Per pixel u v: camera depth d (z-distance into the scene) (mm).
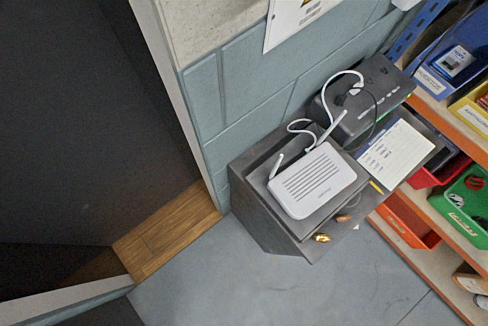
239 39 298
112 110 615
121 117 654
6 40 379
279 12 301
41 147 566
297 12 325
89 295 924
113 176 851
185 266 1361
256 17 287
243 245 1394
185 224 1423
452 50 730
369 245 1398
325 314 1301
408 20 720
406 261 1376
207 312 1299
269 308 1307
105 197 927
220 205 1099
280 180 584
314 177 586
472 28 723
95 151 692
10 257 733
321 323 1289
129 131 720
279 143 691
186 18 226
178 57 258
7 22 364
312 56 475
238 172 667
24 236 793
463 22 703
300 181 583
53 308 741
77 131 596
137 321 1244
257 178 616
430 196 992
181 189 1417
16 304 650
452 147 1007
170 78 326
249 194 692
